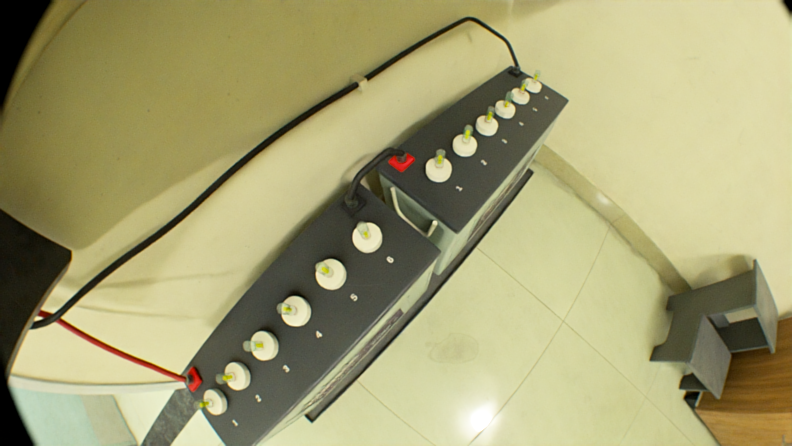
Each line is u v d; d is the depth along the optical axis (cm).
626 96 51.5
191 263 34.2
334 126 44.6
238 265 46.0
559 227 88.7
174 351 38.7
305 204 53.4
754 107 16.9
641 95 47.2
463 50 57.1
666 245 71.2
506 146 44.3
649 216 71.7
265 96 28.7
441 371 71.0
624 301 77.6
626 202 77.5
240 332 31.7
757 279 28.9
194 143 23.8
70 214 10.1
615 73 49.1
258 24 19.9
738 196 34.1
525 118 47.5
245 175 35.0
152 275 27.0
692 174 47.1
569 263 83.5
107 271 16.1
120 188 16.6
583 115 68.5
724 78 21.4
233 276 46.4
